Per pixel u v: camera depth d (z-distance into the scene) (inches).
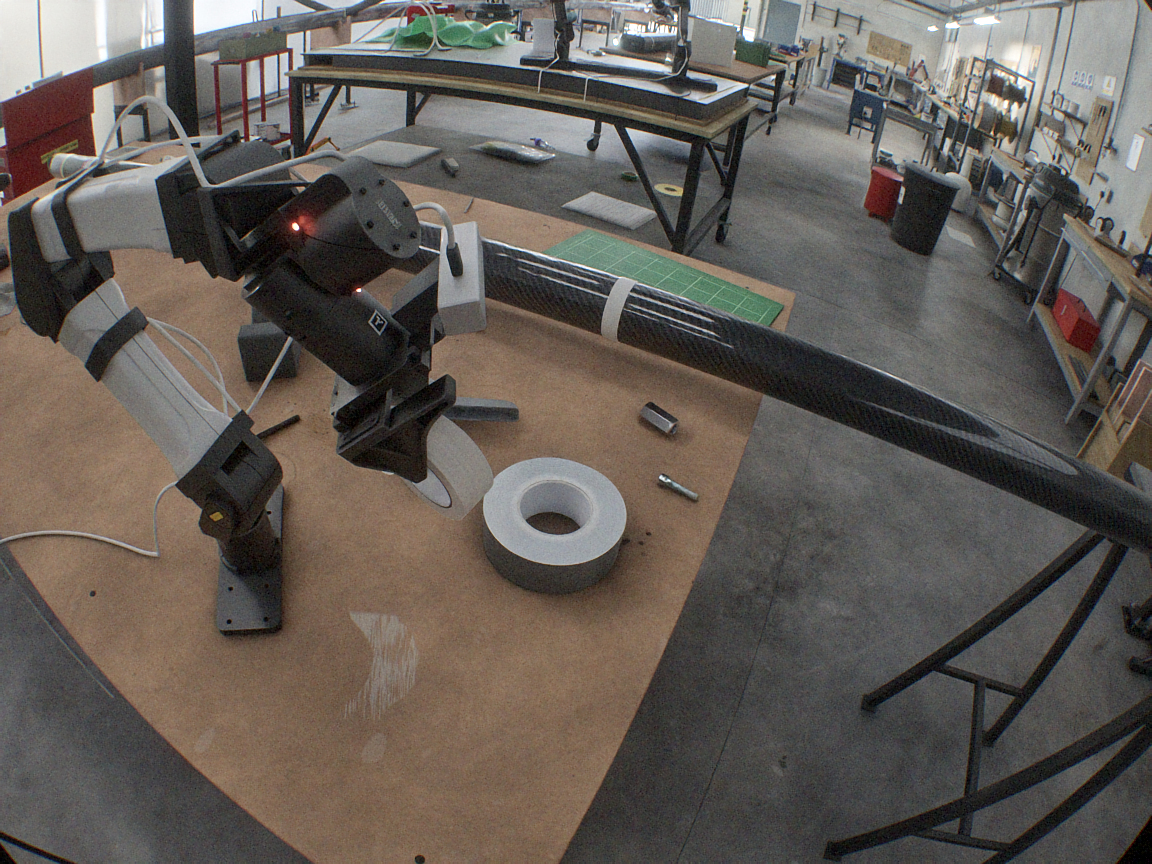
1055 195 135.70
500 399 33.51
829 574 71.86
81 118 94.28
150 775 42.12
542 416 32.80
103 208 13.37
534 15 352.39
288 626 21.54
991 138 262.44
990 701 56.79
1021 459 27.05
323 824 15.87
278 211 12.67
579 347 38.12
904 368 112.64
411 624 22.55
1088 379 99.09
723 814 48.20
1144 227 106.76
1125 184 120.02
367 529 25.80
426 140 150.68
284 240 13.65
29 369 30.80
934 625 65.96
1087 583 71.21
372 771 17.73
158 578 21.86
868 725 55.54
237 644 20.45
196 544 23.61
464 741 19.15
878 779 50.39
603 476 27.16
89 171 14.05
